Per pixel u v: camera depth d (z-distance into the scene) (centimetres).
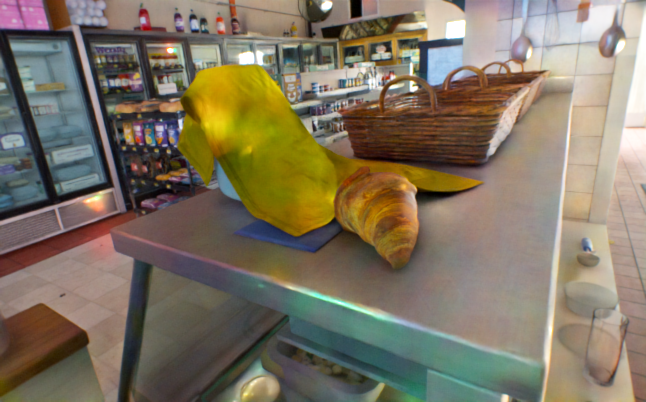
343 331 25.4
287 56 739.8
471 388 21.0
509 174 47.7
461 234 32.5
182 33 473.5
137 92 475.5
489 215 35.9
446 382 21.9
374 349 29.7
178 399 76.9
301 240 33.6
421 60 241.6
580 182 141.7
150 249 37.4
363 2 738.2
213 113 39.2
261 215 40.5
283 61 680.1
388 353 29.0
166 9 533.4
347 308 24.5
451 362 21.2
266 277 28.6
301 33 799.2
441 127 52.3
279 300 28.3
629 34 121.6
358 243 32.6
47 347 49.4
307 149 43.3
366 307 23.8
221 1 612.8
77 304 259.5
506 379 19.6
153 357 201.9
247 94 41.2
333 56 790.6
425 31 690.3
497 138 56.5
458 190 42.7
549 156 54.2
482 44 146.0
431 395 22.8
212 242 35.5
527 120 85.2
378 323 23.4
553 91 137.8
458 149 52.5
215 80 38.8
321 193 43.0
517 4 135.9
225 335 95.0
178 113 251.1
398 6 702.5
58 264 323.9
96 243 361.7
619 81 126.4
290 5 758.6
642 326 192.3
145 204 320.0
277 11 728.2
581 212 144.5
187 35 479.9
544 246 29.2
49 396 51.1
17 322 55.6
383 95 54.2
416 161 57.7
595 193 140.0
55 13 383.8
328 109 406.3
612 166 134.6
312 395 47.5
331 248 32.1
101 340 219.5
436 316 22.3
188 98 38.9
